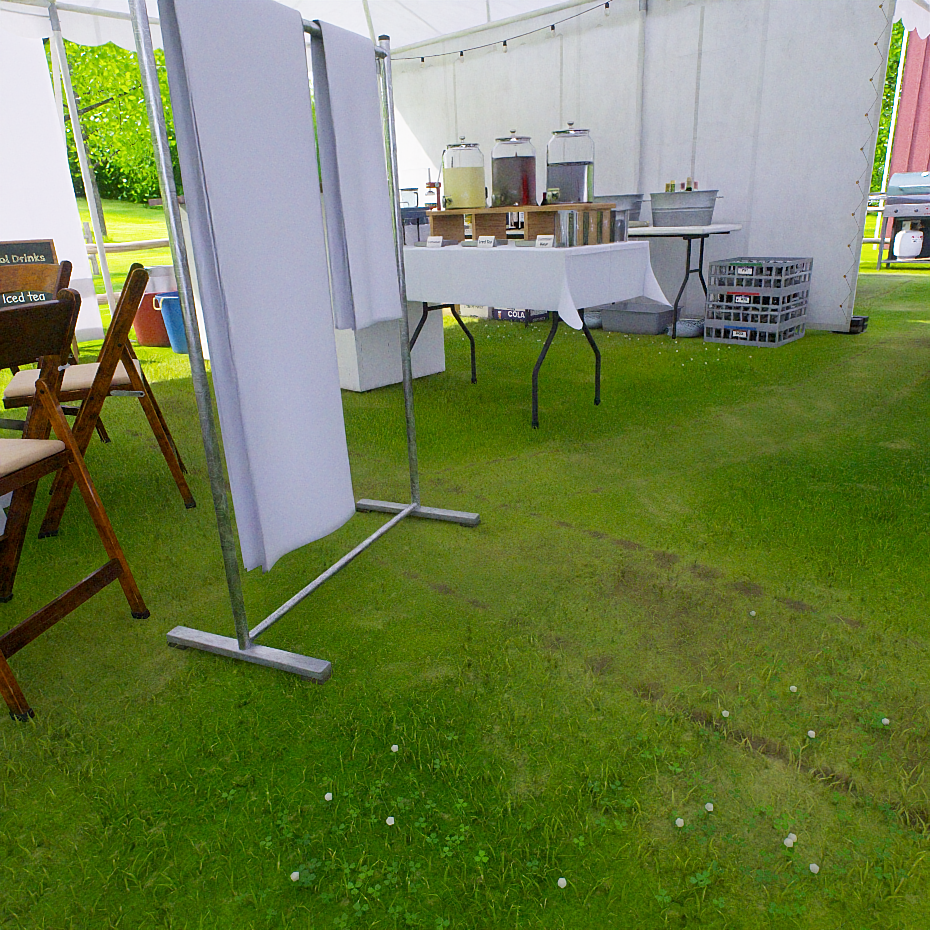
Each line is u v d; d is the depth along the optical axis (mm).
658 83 5424
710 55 5122
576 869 1043
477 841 1096
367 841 1104
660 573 1871
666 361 4401
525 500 2377
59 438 1621
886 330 5125
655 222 5131
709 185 5373
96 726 1373
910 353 4350
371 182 1798
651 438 2958
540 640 1570
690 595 1747
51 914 1006
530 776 1217
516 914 980
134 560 2063
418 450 2926
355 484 2581
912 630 1582
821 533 2058
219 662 1568
